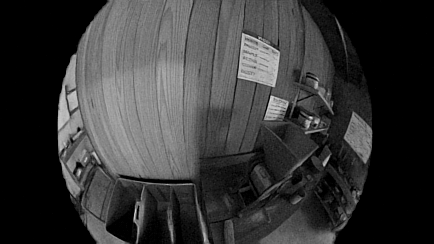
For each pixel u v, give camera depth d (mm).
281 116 653
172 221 426
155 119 443
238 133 625
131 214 452
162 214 645
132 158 512
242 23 296
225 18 274
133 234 308
